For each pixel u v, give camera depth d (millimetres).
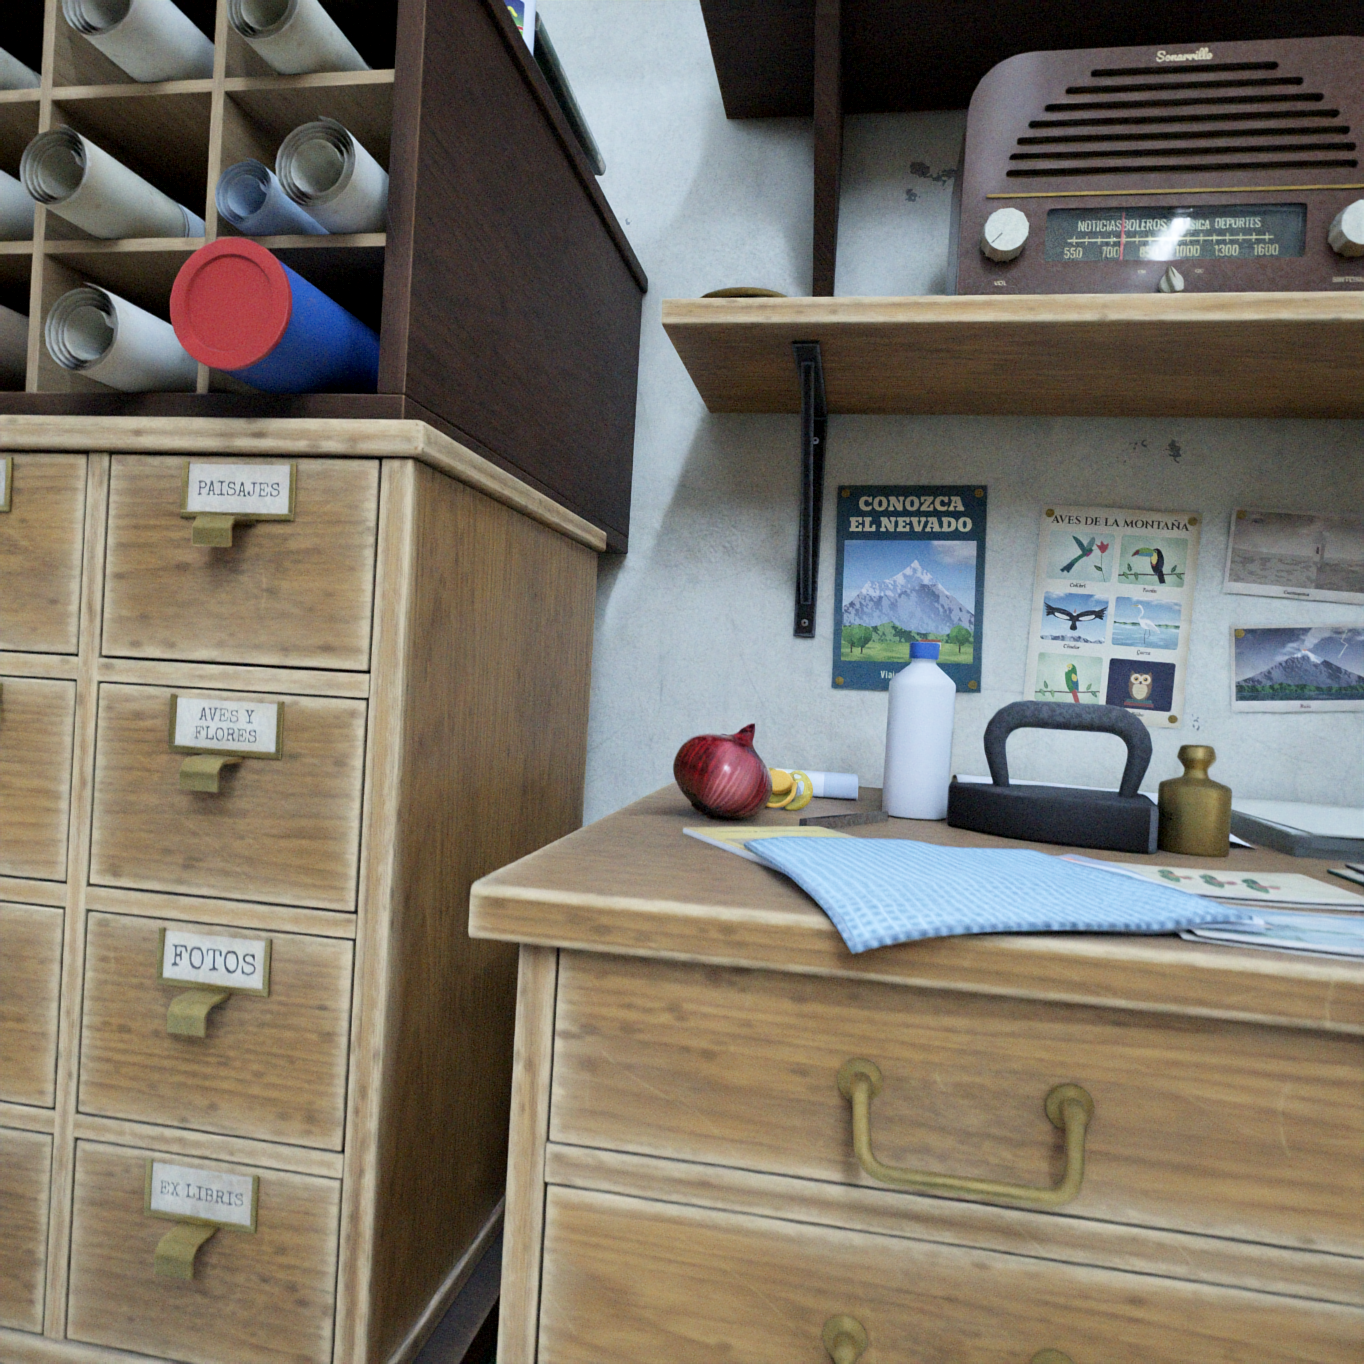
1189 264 861
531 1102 538
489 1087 800
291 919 617
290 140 598
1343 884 675
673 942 504
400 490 604
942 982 481
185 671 630
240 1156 623
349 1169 610
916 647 901
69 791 645
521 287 799
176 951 630
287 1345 617
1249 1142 476
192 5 713
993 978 477
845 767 1164
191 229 695
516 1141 540
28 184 614
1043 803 785
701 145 1194
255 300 573
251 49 663
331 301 631
